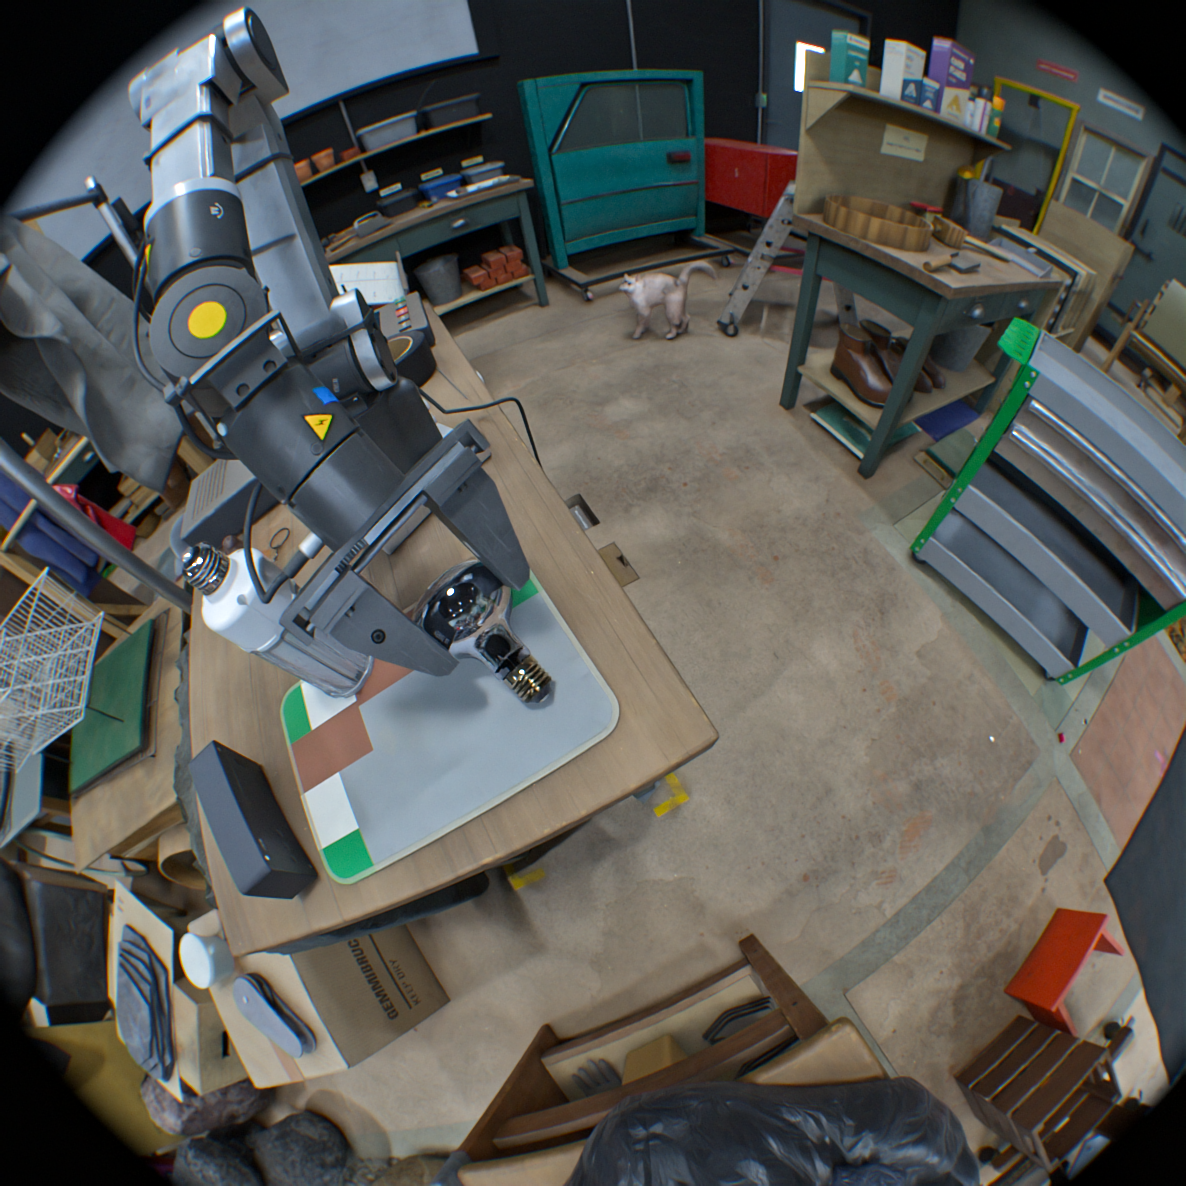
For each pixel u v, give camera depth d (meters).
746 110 1.904
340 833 0.256
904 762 0.986
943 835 0.876
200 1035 0.404
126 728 0.624
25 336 0.175
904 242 0.799
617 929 0.880
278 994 0.461
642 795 0.927
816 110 0.628
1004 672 1.050
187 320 0.106
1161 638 0.968
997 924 0.720
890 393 1.125
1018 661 1.057
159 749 0.634
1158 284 1.224
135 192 0.701
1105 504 0.585
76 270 0.240
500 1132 0.357
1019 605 1.067
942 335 1.322
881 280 0.912
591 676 0.300
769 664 1.161
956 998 0.646
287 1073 0.373
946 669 1.086
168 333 0.102
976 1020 0.594
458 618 0.255
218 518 0.385
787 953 0.805
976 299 0.838
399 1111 0.602
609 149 1.672
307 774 0.278
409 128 1.263
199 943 0.436
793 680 1.132
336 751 0.286
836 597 1.232
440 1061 0.702
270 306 0.223
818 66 0.526
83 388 0.319
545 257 2.384
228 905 0.226
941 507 1.011
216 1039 0.439
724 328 1.902
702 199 2.160
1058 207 1.014
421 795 0.268
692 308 2.115
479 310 2.379
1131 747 0.832
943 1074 0.533
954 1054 0.557
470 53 1.091
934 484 1.406
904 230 0.767
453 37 0.968
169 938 0.509
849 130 0.718
